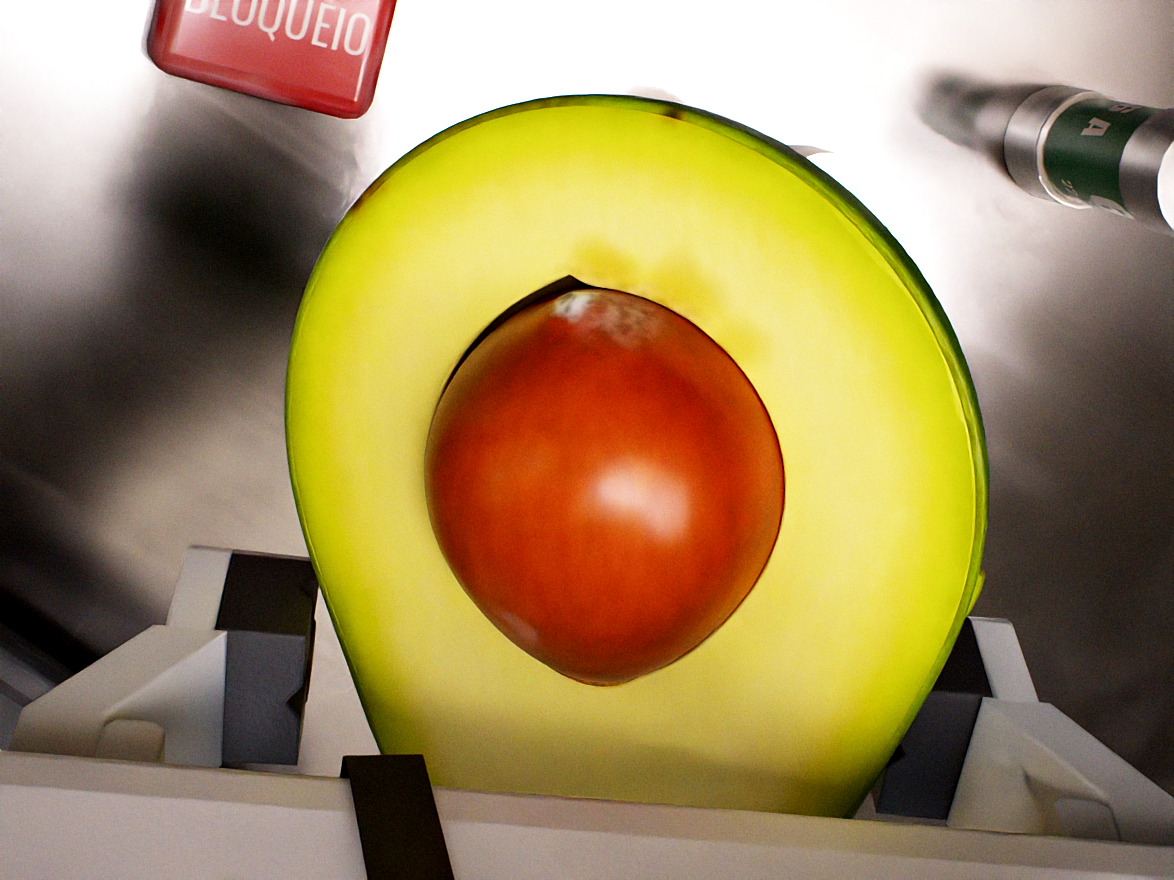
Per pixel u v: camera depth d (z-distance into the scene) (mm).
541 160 199
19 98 345
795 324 196
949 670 220
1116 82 399
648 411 190
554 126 197
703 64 376
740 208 194
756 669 207
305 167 361
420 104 364
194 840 170
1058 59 394
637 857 175
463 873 171
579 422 189
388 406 211
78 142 350
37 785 173
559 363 192
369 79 342
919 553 198
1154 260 411
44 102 347
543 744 216
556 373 192
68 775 175
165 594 374
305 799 176
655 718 211
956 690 217
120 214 355
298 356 212
